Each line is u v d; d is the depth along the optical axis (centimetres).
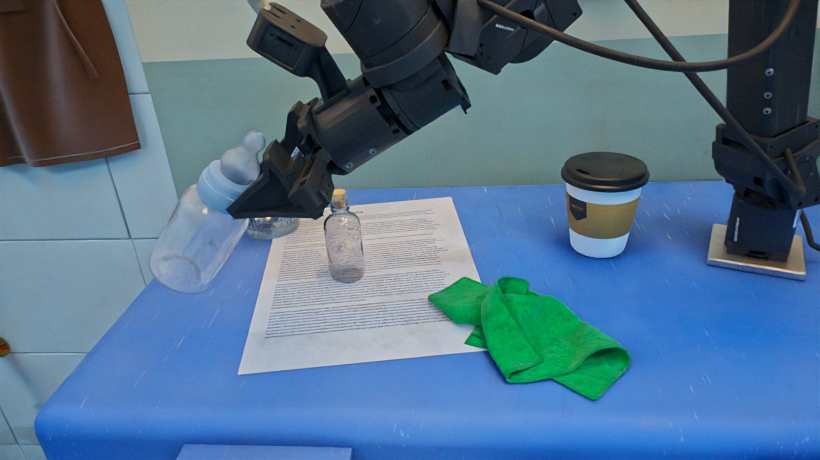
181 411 49.9
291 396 50.3
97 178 100.6
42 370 122.4
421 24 39.2
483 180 94.4
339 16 38.7
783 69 52.1
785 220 60.3
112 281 110.4
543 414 46.9
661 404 46.9
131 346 58.0
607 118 88.1
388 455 48.0
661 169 91.0
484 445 46.7
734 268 62.8
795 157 55.3
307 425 48.2
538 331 54.5
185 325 60.5
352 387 50.8
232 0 85.2
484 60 41.0
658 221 73.5
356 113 43.0
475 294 60.8
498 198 82.4
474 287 62.6
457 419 47.2
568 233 72.3
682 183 82.8
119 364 55.7
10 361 122.0
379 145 44.4
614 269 64.5
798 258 62.4
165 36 88.5
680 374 49.7
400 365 52.9
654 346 53.0
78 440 50.5
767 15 50.0
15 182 102.4
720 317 56.1
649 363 51.1
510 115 89.2
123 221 104.1
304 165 43.6
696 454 45.0
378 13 38.0
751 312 56.5
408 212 80.1
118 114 92.9
